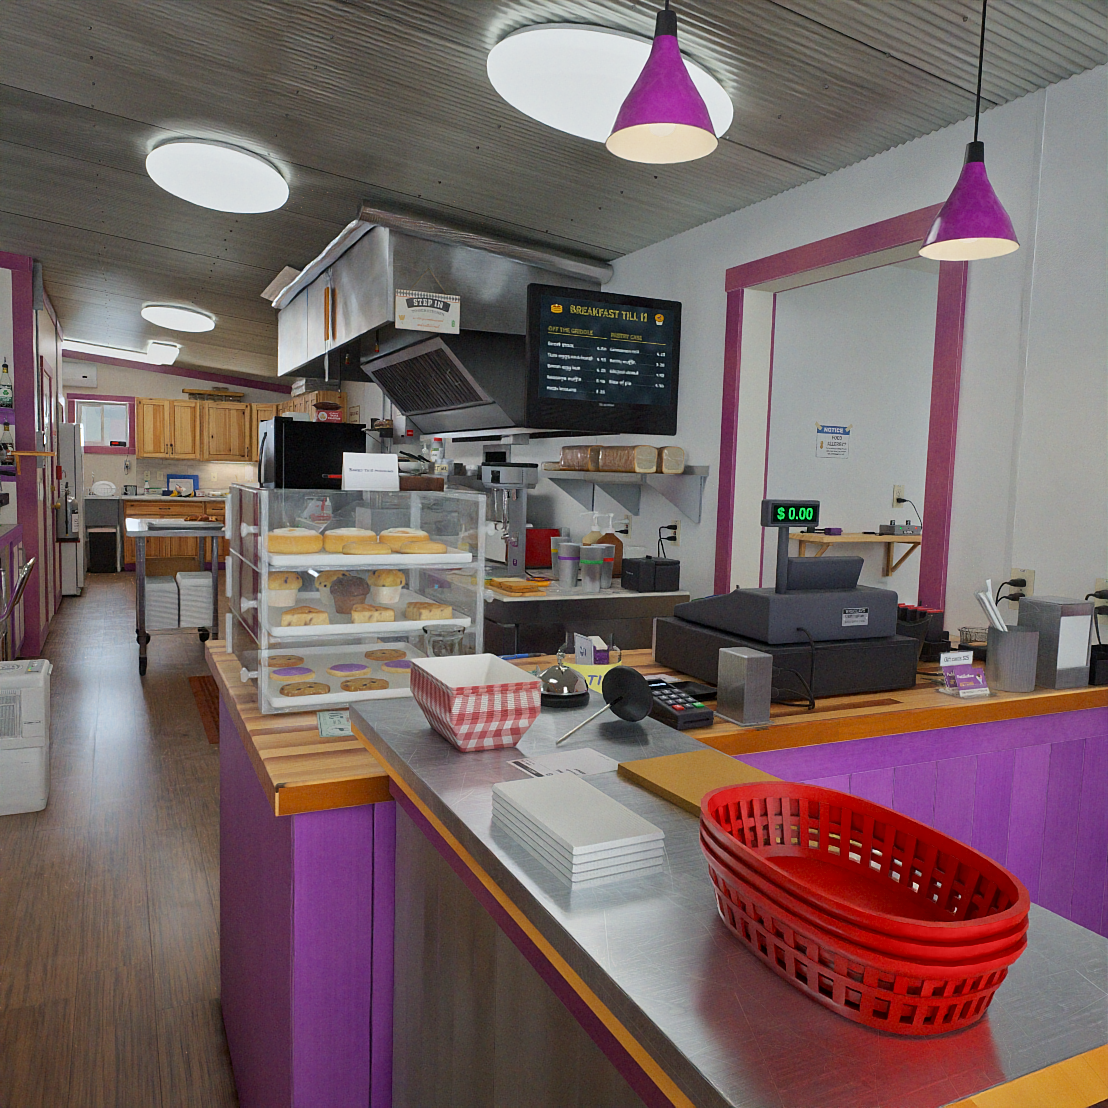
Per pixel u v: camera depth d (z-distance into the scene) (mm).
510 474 3713
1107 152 2246
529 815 769
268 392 12235
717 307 3706
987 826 1950
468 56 2617
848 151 2926
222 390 11740
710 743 1566
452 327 4253
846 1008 540
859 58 2361
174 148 3511
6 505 6150
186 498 11325
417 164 3511
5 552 5577
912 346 4487
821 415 4279
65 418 11231
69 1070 2050
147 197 4374
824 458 4311
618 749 1064
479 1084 1015
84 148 3796
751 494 3652
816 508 1856
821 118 2718
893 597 1947
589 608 3448
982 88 2448
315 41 2643
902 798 1831
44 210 4847
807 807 722
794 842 778
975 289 2595
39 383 6420
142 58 2880
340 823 1332
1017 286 2474
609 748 1067
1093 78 2276
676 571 3625
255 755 1430
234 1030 2031
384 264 4169
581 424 3739
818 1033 530
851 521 4421
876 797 1799
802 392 4218
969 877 604
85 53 2894
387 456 1874
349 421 9555
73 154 3890
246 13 2527
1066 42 2180
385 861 1368
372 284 4367
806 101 2637
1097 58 2231
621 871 721
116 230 5084
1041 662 2015
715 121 2638
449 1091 1127
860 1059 507
